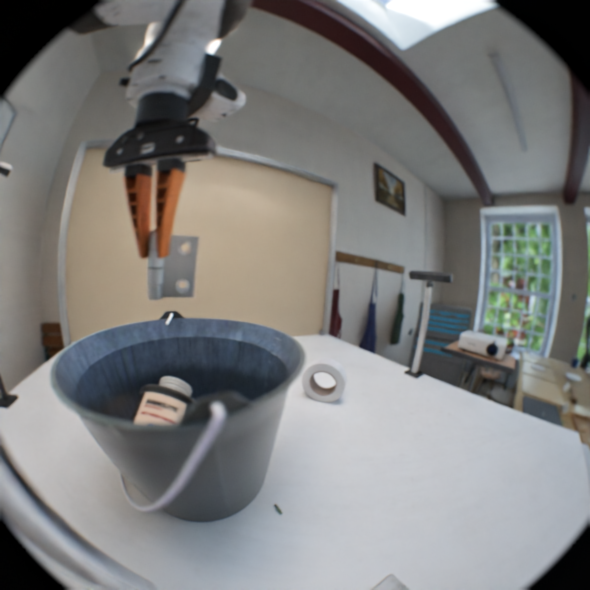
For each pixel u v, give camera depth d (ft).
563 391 1.593
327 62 2.538
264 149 4.047
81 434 0.708
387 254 6.739
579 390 1.350
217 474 0.448
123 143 0.372
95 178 1.613
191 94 0.380
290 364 0.864
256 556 0.411
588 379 1.465
